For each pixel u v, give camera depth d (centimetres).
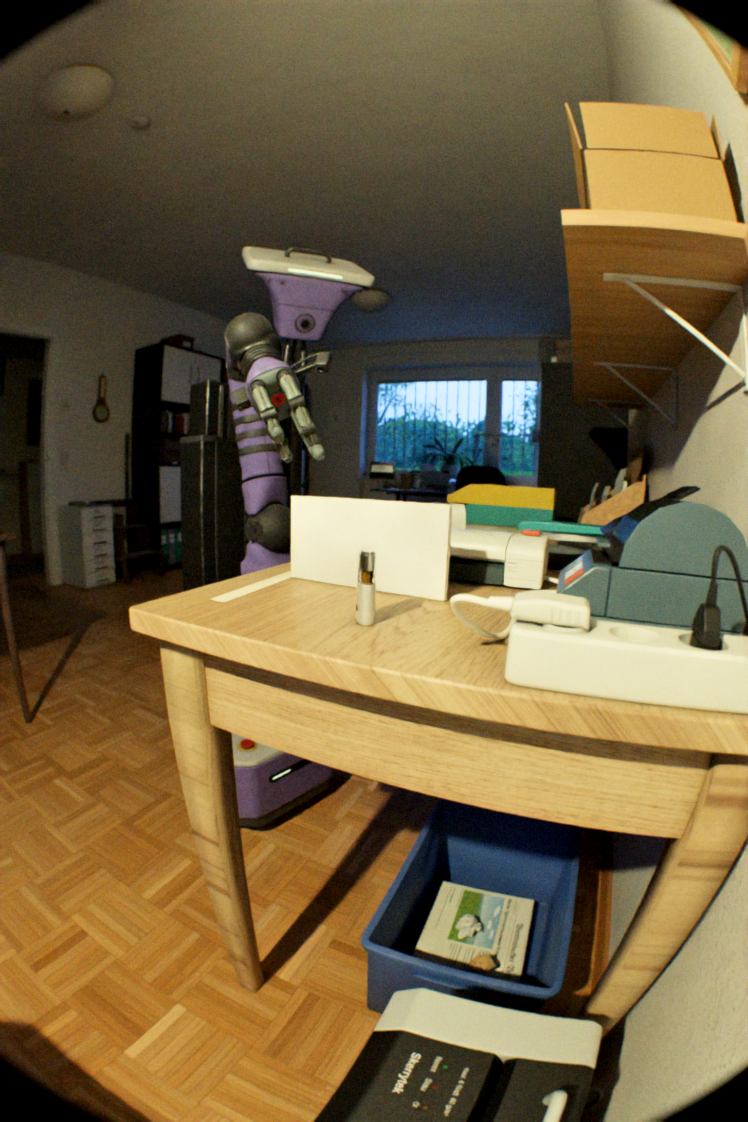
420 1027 30.6
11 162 134.1
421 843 75.8
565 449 197.1
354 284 100.9
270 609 48.2
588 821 33.4
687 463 81.3
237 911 55.0
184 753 49.6
